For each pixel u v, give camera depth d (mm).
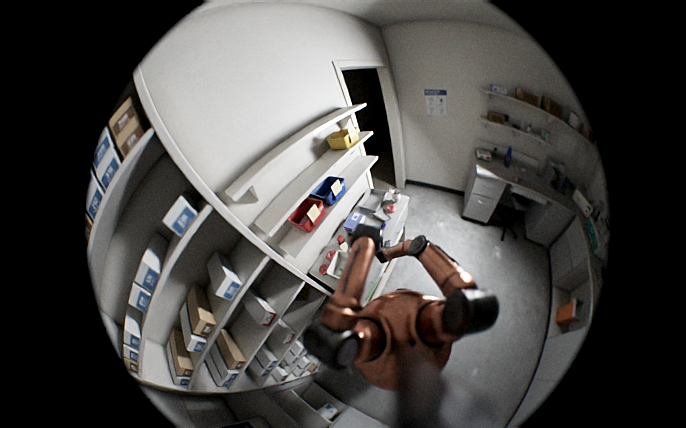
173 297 339
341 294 331
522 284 1004
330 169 773
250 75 388
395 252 678
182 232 250
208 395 348
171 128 229
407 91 1447
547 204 765
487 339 893
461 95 1076
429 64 984
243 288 441
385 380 290
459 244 1719
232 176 536
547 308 577
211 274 428
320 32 475
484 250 1520
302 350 900
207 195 287
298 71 557
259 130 562
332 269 1045
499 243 1468
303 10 277
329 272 1016
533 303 772
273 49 378
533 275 957
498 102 806
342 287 344
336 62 691
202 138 363
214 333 338
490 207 1429
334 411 777
